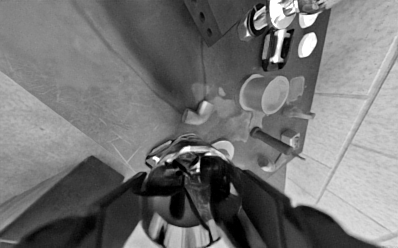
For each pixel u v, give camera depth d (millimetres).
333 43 292
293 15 140
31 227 470
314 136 470
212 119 253
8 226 428
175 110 210
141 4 138
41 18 114
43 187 657
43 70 128
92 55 138
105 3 126
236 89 244
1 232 410
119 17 135
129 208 54
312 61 313
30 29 114
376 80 264
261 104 193
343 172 440
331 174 494
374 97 279
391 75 242
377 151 325
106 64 147
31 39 116
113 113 172
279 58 235
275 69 269
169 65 176
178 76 188
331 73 325
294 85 323
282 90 213
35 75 127
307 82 343
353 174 411
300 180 703
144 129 201
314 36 263
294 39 256
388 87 253
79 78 142
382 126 290
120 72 156
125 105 174
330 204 584
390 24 216
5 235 411
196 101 219
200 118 202
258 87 196
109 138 183
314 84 363
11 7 105
